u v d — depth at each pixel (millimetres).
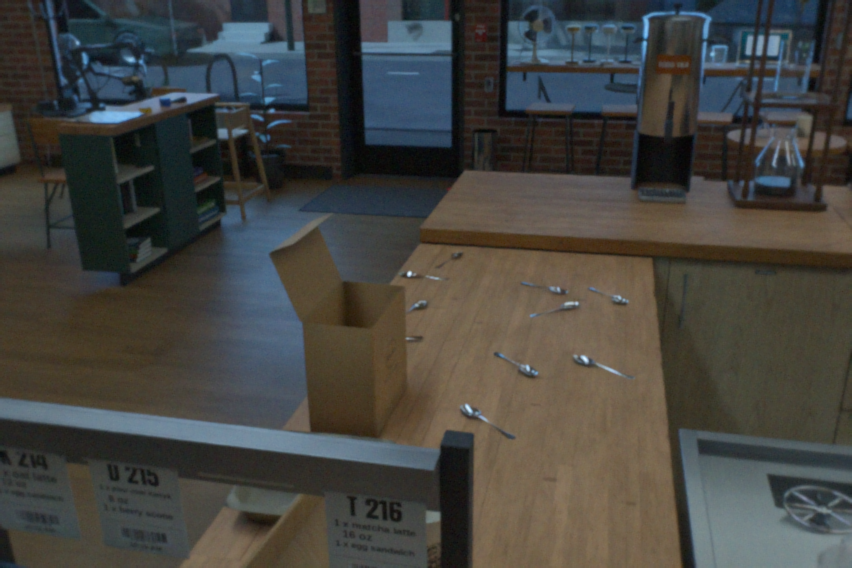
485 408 1501
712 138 5978
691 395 2418
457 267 2216
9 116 6913
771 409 2378
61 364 3607
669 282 2308
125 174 4434
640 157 2833
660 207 2575
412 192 6337
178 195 4860
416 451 580
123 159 4661
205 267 4781
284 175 6836
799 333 2278
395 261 4849
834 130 5774
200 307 4209
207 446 595
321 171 6749
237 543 1152
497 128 6304
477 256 2300
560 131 6205
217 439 597
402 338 1509
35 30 6857
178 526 659
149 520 664
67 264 4853
